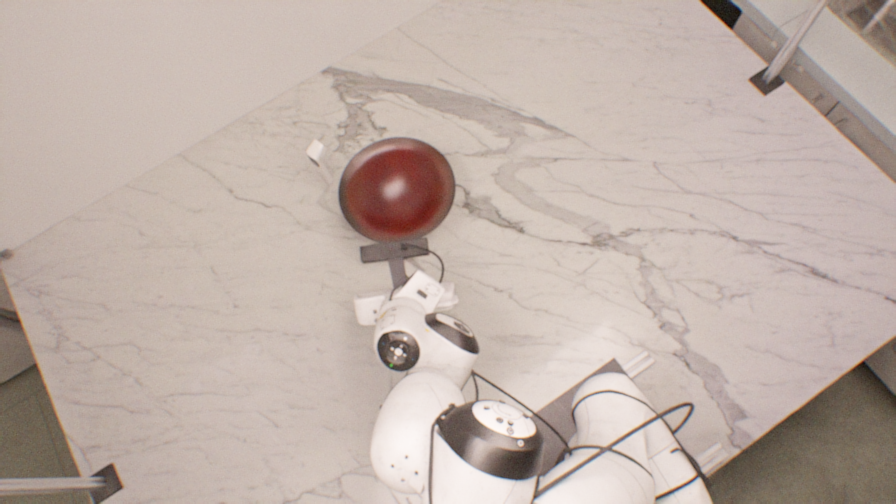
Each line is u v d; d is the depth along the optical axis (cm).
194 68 133.9
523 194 141.0
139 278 141.2
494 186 142.3
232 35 132.6
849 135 152.3
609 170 141.4
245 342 133.9
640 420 79.9
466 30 158.5
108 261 143.3
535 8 159.2
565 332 129.1
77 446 128.8
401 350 93.1
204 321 136.3
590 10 157.6
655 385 123.9
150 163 149.4
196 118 146.1
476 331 130.7
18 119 119.6
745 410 120.9
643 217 136.7
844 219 133.0
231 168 149.5
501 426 59.0
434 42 158.0
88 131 131.3
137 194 149.1
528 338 129.3
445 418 63.7
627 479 68.0
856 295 127.1
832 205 134.3
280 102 155.2
